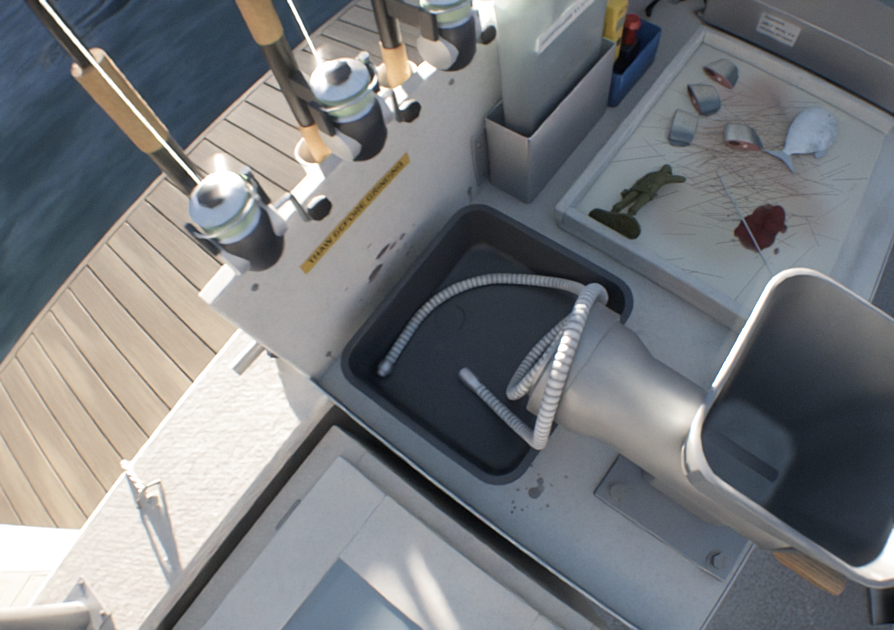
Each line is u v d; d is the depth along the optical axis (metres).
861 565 0.236
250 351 0.754
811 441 0.365
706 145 0.711
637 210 0.641
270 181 2.198
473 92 0.575
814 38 0.707
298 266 0.498
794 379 0.347
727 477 0.384
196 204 0.321
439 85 0.515
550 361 0.430
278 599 0.710
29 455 1.816
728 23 0.792
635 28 0.720
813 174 0.674
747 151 0.700
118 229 2.193
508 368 0.637
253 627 0.697
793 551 0.464
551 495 0.579
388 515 0.742
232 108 2.388
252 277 0.450
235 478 0.749
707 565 0.517
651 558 0.539
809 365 0.328
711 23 0.814
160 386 1.858
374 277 0.633
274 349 0.541
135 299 2.028
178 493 0.750
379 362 0.657
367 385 0.584
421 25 0.395
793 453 0.380
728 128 0.697
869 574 0.222
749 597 1.242
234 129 2.323
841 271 0.634
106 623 0.680
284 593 0.713
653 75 0.797
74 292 2.093
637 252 0.630
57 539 1.408
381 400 0.567
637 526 0.554
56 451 1.808
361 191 0.514
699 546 0.526
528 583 0.704
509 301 0.670
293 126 2.280
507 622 0.667
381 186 0.537
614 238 0.641
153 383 1.866
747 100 0.736
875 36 0.633
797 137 0.684
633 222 0.620
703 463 0.248
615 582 0.534
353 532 0.738
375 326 0.611
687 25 0.837
